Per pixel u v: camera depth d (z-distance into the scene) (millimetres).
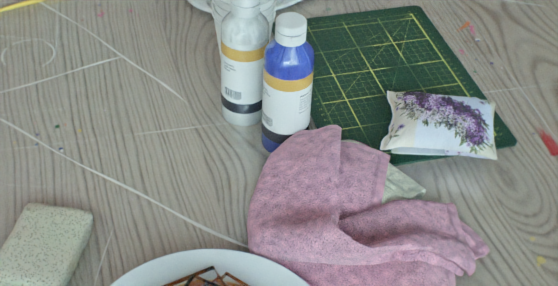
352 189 843
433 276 778
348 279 787
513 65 1094
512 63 1098
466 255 801
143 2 1170
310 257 767
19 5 1143
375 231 810
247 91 946
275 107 901
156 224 861
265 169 869
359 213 824
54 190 891
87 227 829
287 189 838
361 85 1043
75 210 840
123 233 850
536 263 843
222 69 945
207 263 786
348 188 843
